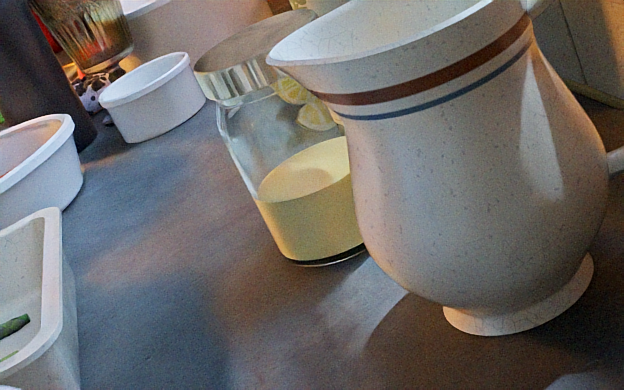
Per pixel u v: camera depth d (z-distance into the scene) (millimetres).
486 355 323
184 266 502
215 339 416
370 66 275
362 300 392
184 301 464
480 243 289
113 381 421
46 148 655
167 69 808
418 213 294
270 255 469
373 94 282
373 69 275
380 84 278
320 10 504
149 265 524
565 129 293
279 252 467
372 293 394
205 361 403
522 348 317
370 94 283
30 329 504
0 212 631
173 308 462
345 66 279
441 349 337
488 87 279
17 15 768
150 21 873
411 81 274
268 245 480
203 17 879
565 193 289
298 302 414
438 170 286
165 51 887
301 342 383
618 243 346
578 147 295
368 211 314
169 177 648
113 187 685
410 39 267
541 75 293
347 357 359
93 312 500
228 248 498
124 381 417
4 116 801
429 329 352
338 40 336
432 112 280
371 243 320
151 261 528
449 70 272
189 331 434
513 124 283
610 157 313
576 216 292
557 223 289
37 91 785
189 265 501
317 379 354
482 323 331
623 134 420
